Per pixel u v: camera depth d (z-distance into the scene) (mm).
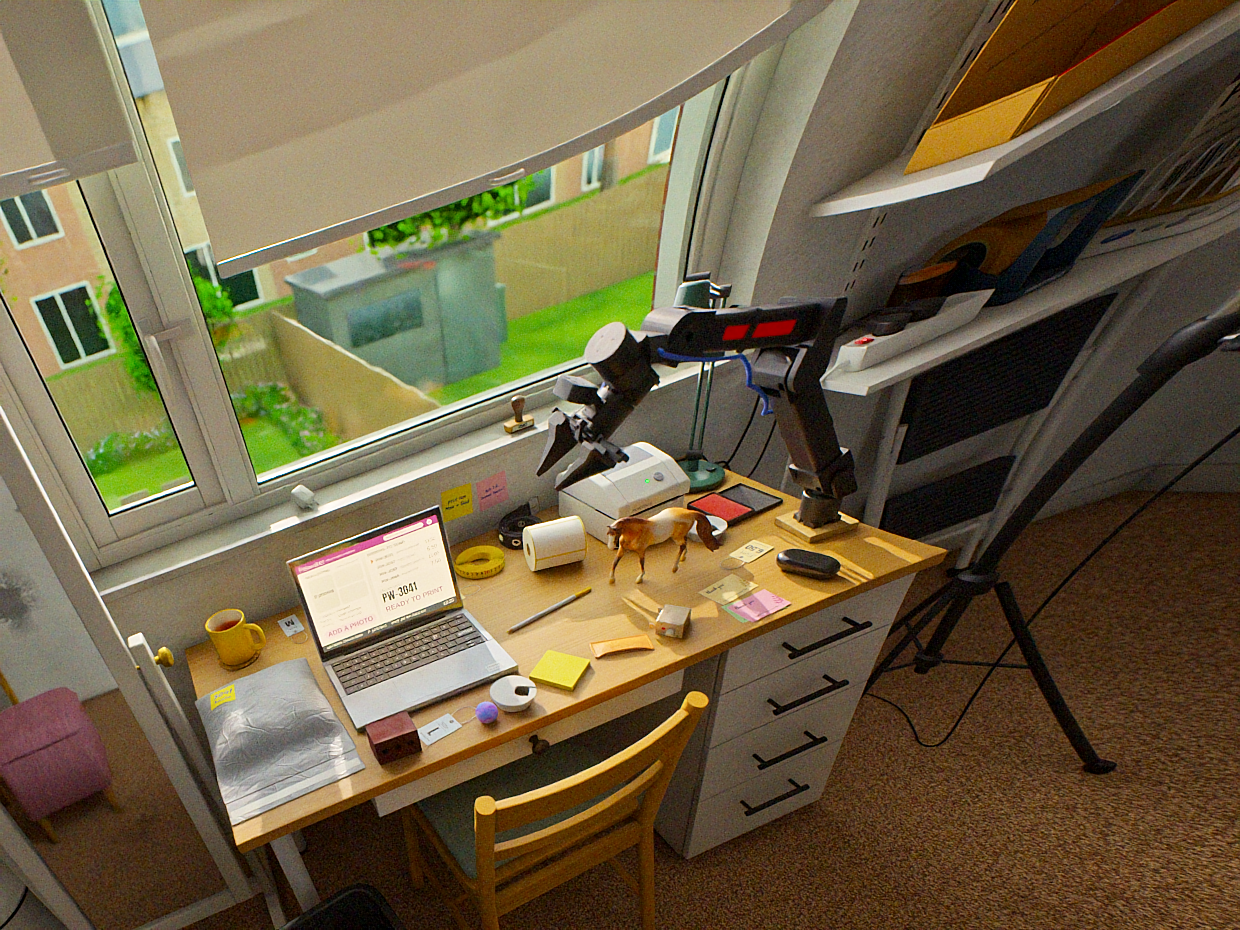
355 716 1170
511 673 1183
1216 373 2049
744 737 1355
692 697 982
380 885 1766
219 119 1046
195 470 1432
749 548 1285
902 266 1560
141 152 1104
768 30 1242
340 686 1241
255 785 1119
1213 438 2155
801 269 1480
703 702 974
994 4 1338
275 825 1049
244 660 1383
